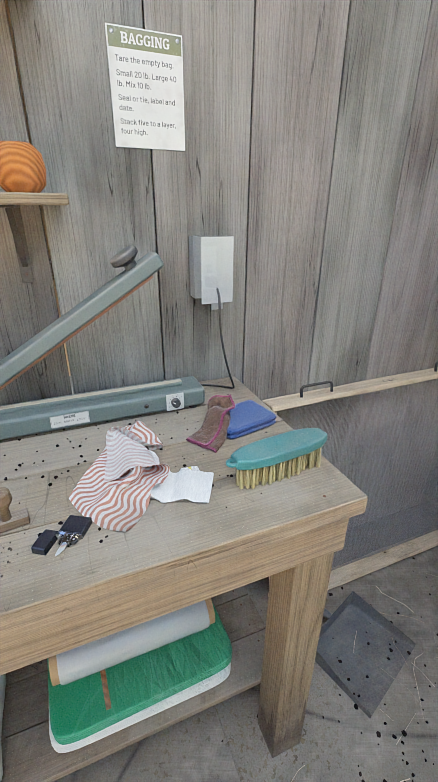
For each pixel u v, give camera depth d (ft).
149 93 2.682
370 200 3.695
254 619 3.865
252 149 3.101
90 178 2.757
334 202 3.559
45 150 2.597
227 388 3.546
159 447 2.656
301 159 3.285
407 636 4.292
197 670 3.228
